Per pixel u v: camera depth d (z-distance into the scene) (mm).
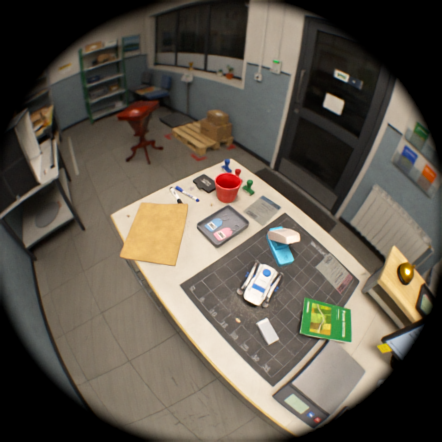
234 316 607
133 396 973
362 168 1613
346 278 693
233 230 819
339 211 2086
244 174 1052
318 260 747
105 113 3595
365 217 1726
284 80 1766
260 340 556
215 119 2568
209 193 948
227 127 2710
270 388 453
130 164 2576
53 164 1347
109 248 1762
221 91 2573
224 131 2726
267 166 2676
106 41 2412
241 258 742
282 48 1504
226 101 2619
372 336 529
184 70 2872
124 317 1382
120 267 1654
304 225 861
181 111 3623
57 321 1230
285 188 2407
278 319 601
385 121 1162
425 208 1132
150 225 810
